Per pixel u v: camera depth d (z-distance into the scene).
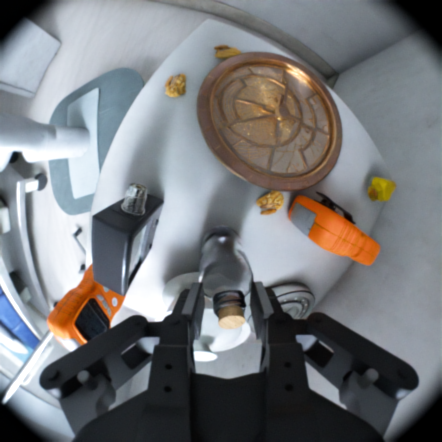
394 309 0.093
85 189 0.375
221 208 0.161
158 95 0.116
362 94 0.255
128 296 0.200
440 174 0.067
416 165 0.109
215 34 0.087
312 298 0.191
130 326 0.054
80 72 0.384
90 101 0.275
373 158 0.143
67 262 0.824
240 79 0.104
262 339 0.065
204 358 0.118
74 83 0.405
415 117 0.099
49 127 0.163
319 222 0.107
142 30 0.342
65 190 0.375
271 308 0.072
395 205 0.149
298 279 0.201
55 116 0.267
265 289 0.098
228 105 0.116
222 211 0.162
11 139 0.080
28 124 0.108
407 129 0.122
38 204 0.644
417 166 0.107
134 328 0.053
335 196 0.161
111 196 0.149
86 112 0.287
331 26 0.182
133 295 0.199
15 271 0.569
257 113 0.119
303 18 0.210
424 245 0.083
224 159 0.126
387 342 0.077
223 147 0.123
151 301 0.203
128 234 0.082
